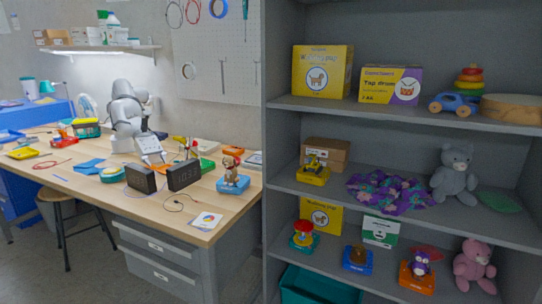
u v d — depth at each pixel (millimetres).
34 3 2122
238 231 1197
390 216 934
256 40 1351
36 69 2410
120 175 1250
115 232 2124
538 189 894
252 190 1165
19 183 2064
